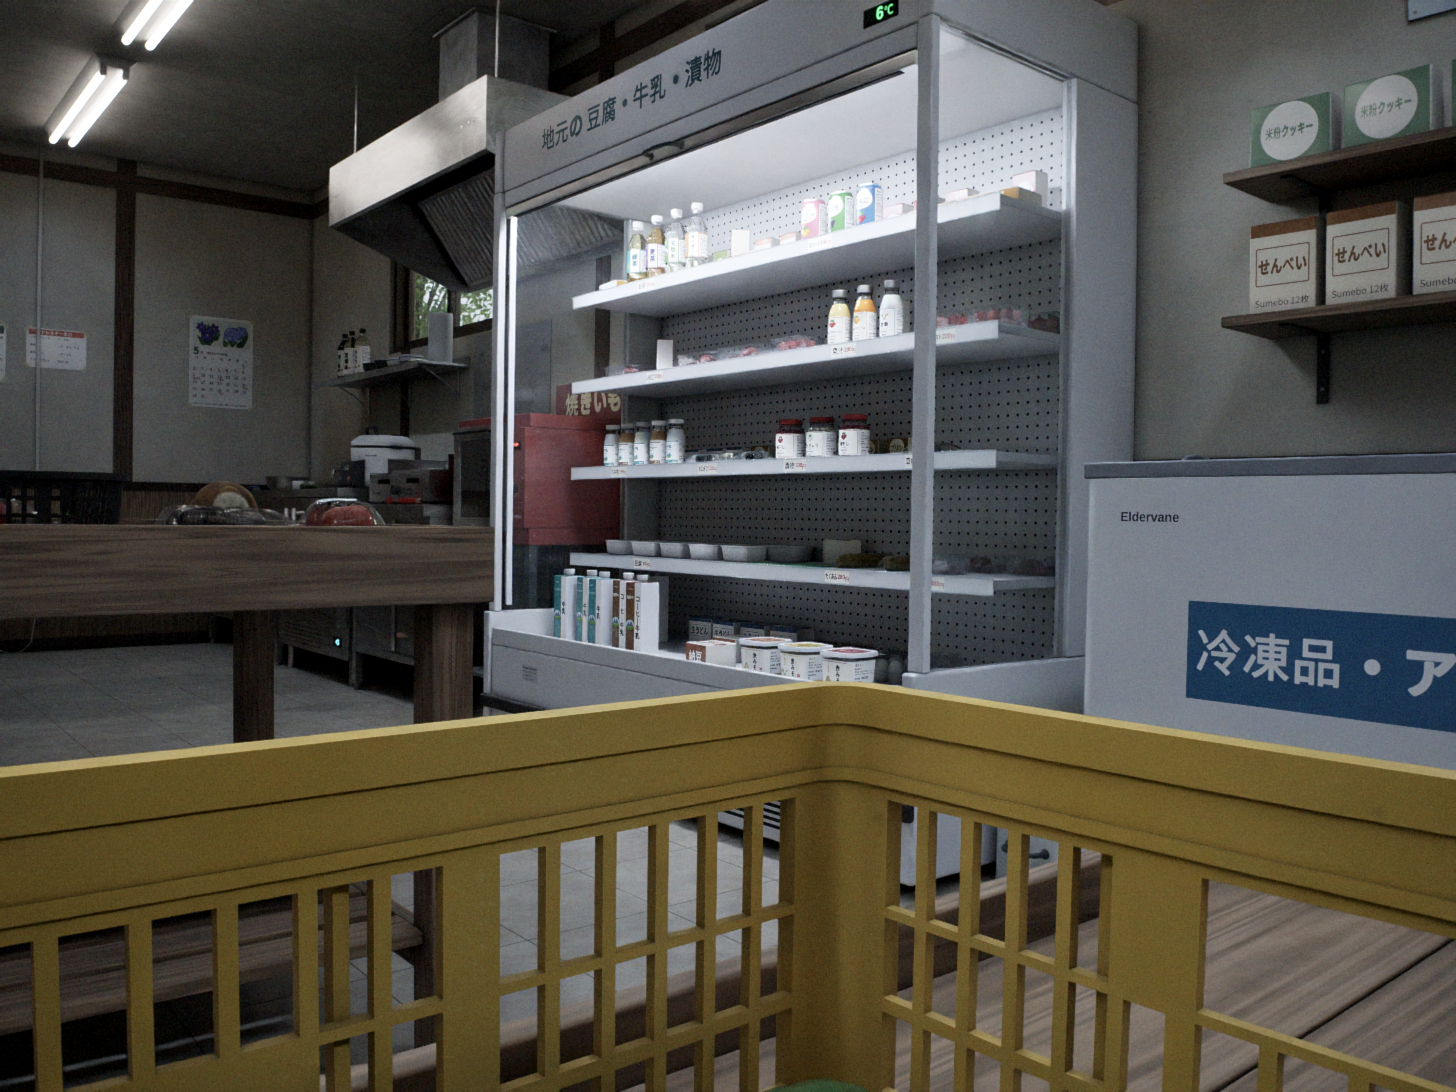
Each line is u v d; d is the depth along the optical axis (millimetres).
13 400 6037
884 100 2808
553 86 4858
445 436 5646
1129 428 2796
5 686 4915
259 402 6858
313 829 265
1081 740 308
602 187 3604
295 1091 263
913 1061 354
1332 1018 489
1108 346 2729
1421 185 2301
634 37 4404
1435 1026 474
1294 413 2511
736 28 2789
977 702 339
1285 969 539
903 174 3216
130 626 6443
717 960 2021
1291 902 636
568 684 3350
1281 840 269
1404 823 247
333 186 4907
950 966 539
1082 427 2671
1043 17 2539
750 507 3725
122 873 238
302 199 6975
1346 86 2277
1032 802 321
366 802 273
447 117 4081
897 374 3240
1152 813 294
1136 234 2794
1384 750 1776
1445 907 241
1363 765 254
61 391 6183
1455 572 1697
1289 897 267
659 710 327
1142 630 2099
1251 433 2586
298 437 7013
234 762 252
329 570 1420
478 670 4431
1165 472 2062
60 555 1231
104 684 5039
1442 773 245
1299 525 1878
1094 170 2675
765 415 3666
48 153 6094
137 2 4302
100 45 4751
